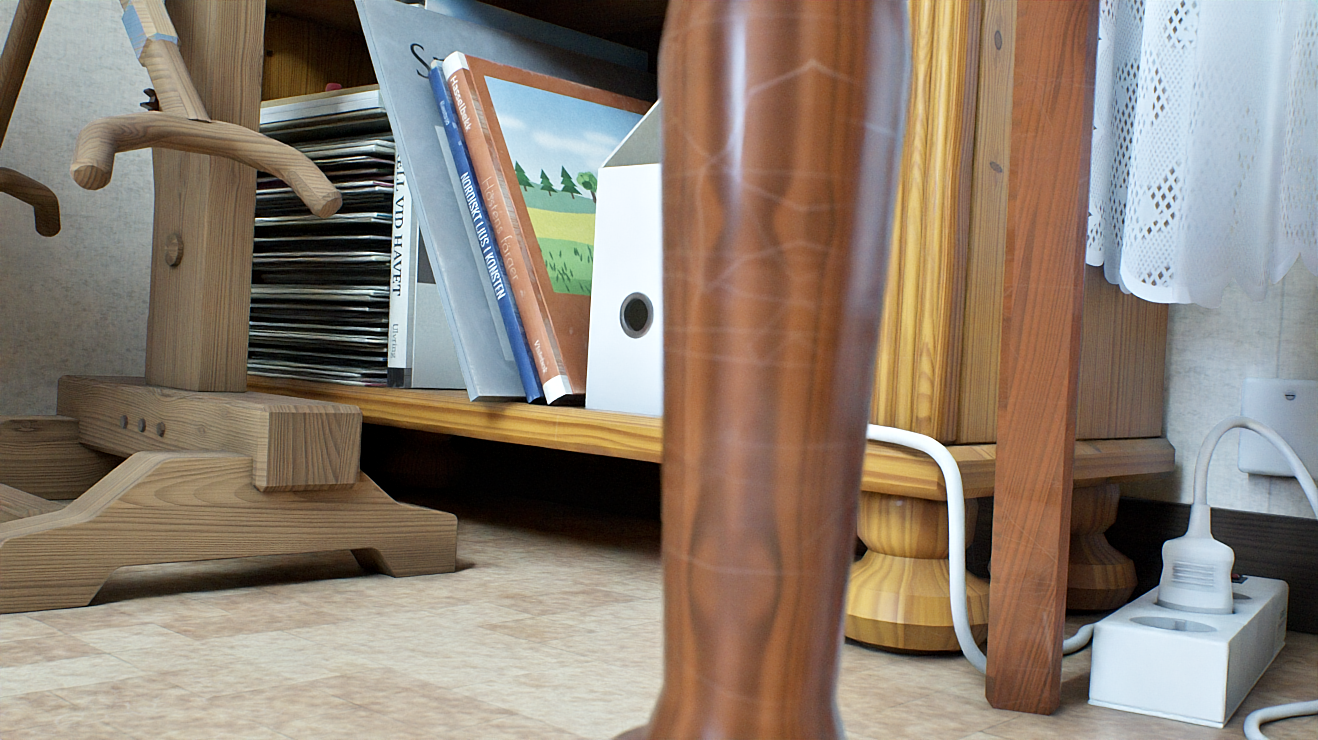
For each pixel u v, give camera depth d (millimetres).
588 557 935
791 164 183
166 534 711
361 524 795
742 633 188
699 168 188
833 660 195
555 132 940
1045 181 533
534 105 937
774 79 182
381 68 898
